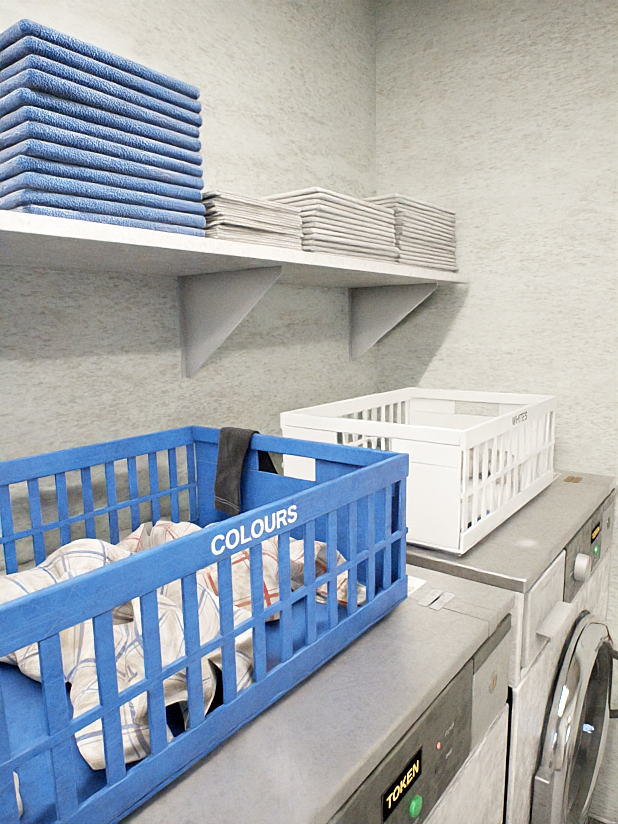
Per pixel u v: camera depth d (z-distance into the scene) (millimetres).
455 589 787
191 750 461
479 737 701
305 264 967
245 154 1245
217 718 482
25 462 734
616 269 1318
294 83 1352
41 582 656
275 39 1290
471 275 1530
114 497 848
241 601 655
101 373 1011
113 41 976
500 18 1398
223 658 486
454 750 637
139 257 823
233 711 498
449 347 1594
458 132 1500
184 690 481
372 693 567
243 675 522
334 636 616
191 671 456
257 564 510
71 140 650
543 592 883
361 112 1579
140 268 972
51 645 360
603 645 1157
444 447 881
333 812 446
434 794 602
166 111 753
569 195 1358
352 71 1531
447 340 1595
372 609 676
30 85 610
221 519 944
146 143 733
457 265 1550
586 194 1336
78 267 931
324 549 740
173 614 562
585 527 1091
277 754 487
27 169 625
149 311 1081
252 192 1271
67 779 375
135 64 707
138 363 1071
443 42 1492
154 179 747
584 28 1290
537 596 858
